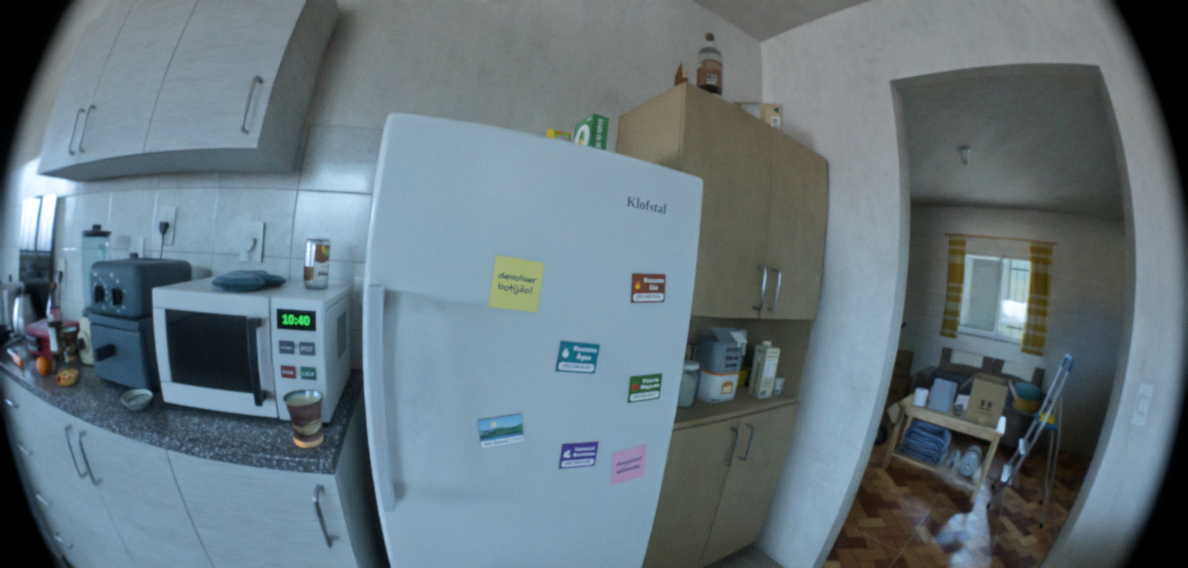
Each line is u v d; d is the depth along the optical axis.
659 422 0.687
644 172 0.608
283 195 0.807
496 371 0.537
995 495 1.160
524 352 0.553
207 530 0.361
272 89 0.537
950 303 2.974
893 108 0.979
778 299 1.115
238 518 0.406
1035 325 1.906
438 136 0.458
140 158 0.383
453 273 0.494
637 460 0.676
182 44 0.351
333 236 0.897
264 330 0.526
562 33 1.117
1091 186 0.840
